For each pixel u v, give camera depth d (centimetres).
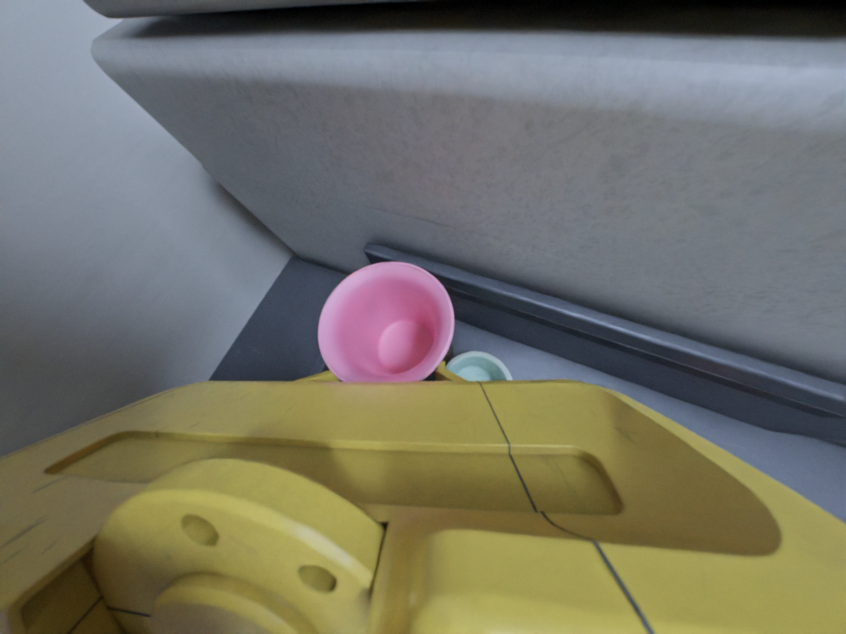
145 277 23.5
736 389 14.4
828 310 8.9
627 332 13.9
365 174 12.8
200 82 11.3
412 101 8.3
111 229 20.2
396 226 16.3
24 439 19.5
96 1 10.4
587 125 6.9
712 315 11.7
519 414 6.0
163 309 25.9
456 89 7.5
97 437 5.9
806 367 12.2
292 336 28.1
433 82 7.6
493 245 13.9
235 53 9.6
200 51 10.2
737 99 5.3
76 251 18.9
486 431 5.5
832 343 10.2
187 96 12.6
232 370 27.5
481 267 16.8
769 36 5.0
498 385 7.8
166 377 28.6
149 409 7.4
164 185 22.4
